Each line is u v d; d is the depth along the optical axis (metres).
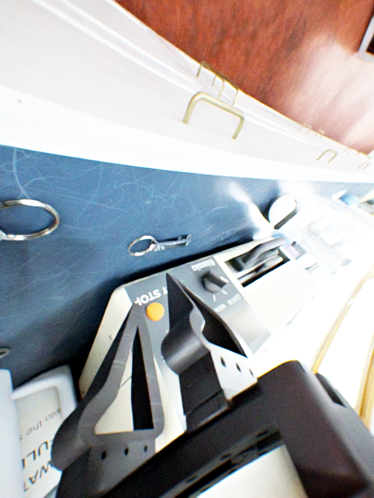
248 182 0.236
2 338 0.206
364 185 0.749
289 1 1.009
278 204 0.324
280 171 0.263
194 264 0.291
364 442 0.060
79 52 0.218
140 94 0.234
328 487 0.050
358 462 0.050
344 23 1.288
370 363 0.792
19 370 0.289
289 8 1.030
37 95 0.093
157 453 0.081
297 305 0.341
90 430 0.101
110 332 0.240
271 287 0.339
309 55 1.296
